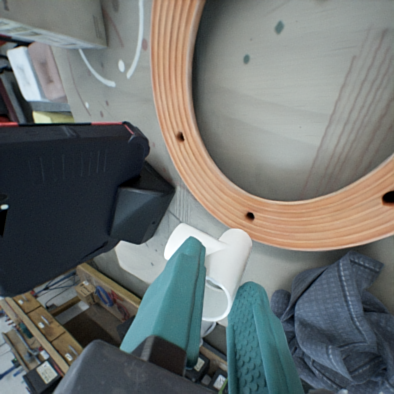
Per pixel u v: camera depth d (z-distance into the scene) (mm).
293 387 77
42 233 200
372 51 120
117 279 2579
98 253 324
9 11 159
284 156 171
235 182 208
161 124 202
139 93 225
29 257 214
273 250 218
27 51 907
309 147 158
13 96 1975
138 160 217
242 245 150
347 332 157
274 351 87
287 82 148
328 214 152
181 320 62
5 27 181
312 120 150
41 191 162
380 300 179
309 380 213
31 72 941
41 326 1766
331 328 160
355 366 164
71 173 169
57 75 841
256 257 235
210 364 1852
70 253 265
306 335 170
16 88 1874
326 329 163
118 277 2530
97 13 203
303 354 209
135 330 69
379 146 136
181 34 155
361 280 159
